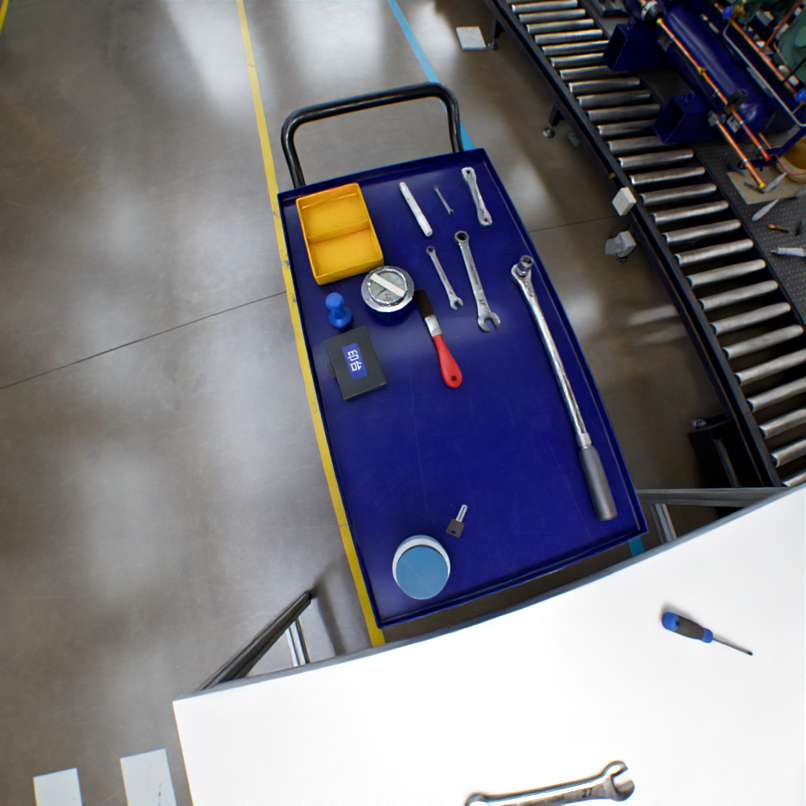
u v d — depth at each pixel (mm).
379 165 1767
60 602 1256
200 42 2075
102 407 1455
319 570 1309
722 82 1267
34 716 1150
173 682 1197
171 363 1503
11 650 1206
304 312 626
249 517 1352
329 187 694
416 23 2102
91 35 2135
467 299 633
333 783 522
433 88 628
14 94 1993
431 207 682
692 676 559
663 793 513
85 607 1255
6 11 2259
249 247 1645
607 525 541
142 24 2150
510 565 528
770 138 1534
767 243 1368
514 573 526
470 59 2003
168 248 1651
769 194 1435
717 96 1261
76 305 1580
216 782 519
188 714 545
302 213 674
